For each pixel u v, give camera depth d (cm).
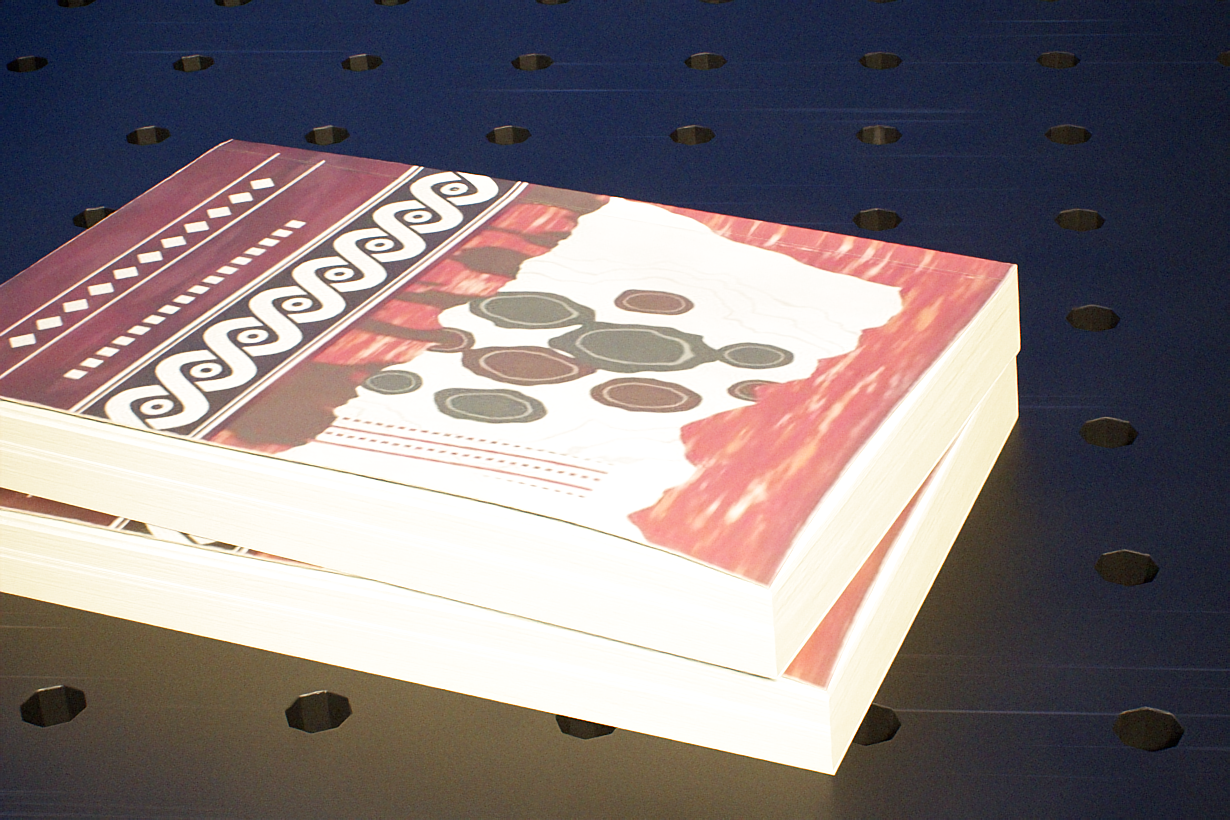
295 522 45.4
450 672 45.9
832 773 43.5
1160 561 48.8
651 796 43.2
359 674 46.6
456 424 45.5
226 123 69.0
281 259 52.6
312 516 45.1
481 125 68.1
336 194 55.7
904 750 44.0
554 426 45.2
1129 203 62.4
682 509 42.6
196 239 53.7
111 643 47.8
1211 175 63.6
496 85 70.5
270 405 46.6
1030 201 62.7
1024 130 66.4
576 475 43.6
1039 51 71.0
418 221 54.2
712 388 46.3
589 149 66.5
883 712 45.2
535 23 74.4
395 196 55.4
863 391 46.2
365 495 44.3
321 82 71.2
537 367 47.5
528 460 44.1
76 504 47.9
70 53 73.9
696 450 44.2
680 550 41.7
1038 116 67.1
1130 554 49.2
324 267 52.2
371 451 44.8
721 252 52.2
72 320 50.3
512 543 43.2
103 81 71.9
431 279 51.5
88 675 46.9
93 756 44.8
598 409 45.8
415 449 44.7
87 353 48.9
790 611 42.0
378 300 50.6
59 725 45.6
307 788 43.8
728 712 43.7
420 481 43.7
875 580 44.8
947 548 49.3
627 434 44.8
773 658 41.7
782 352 47.7
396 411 46.1
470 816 42.9
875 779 43.4
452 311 50.0
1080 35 71.9
